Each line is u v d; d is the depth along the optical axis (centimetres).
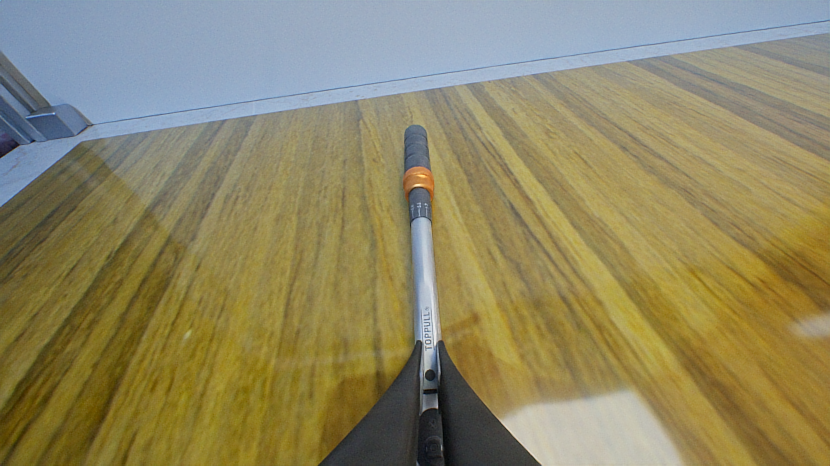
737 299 19.2
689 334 17.9
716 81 41.9
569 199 27.0
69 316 22.1
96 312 22.2
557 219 25.4
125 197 32.5
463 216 26.5
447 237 24.9
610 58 51.5
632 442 14.5
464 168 31.6
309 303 21.4
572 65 50.4
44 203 32.9
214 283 23.3
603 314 19.2
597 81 44.8
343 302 21.3
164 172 35.6
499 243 24.0
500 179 29.8
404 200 28.6
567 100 41.1
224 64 45.5
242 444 15.7
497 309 20.0
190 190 32.5
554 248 23.2
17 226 30.4
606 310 19.4
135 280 24.1
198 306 21.9
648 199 26.3
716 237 22.8
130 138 43.0
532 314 19.6
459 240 24.6
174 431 16.3
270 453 15.3
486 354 18.0
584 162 30.8
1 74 40.5
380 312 20.5
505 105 41.4
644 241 23.1
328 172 33.0
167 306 22.1
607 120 36.5
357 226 26.6
